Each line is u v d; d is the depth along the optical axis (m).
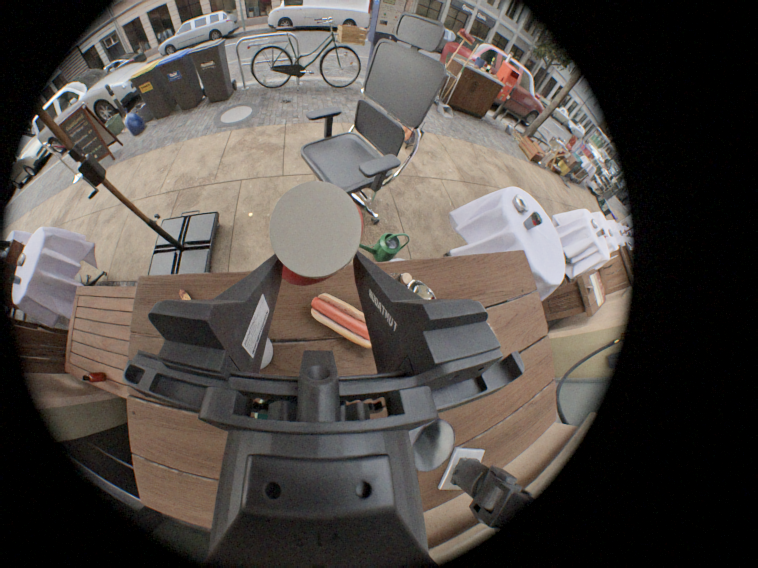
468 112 2.658
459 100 2.437
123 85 2.173
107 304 0.618
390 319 0.074
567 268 1.121
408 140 1.818
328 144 1.193
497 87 1.979
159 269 1.115
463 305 0.051
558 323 1.080
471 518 0.126
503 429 0.215
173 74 1.748
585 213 0.834
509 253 0.381
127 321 0.601
